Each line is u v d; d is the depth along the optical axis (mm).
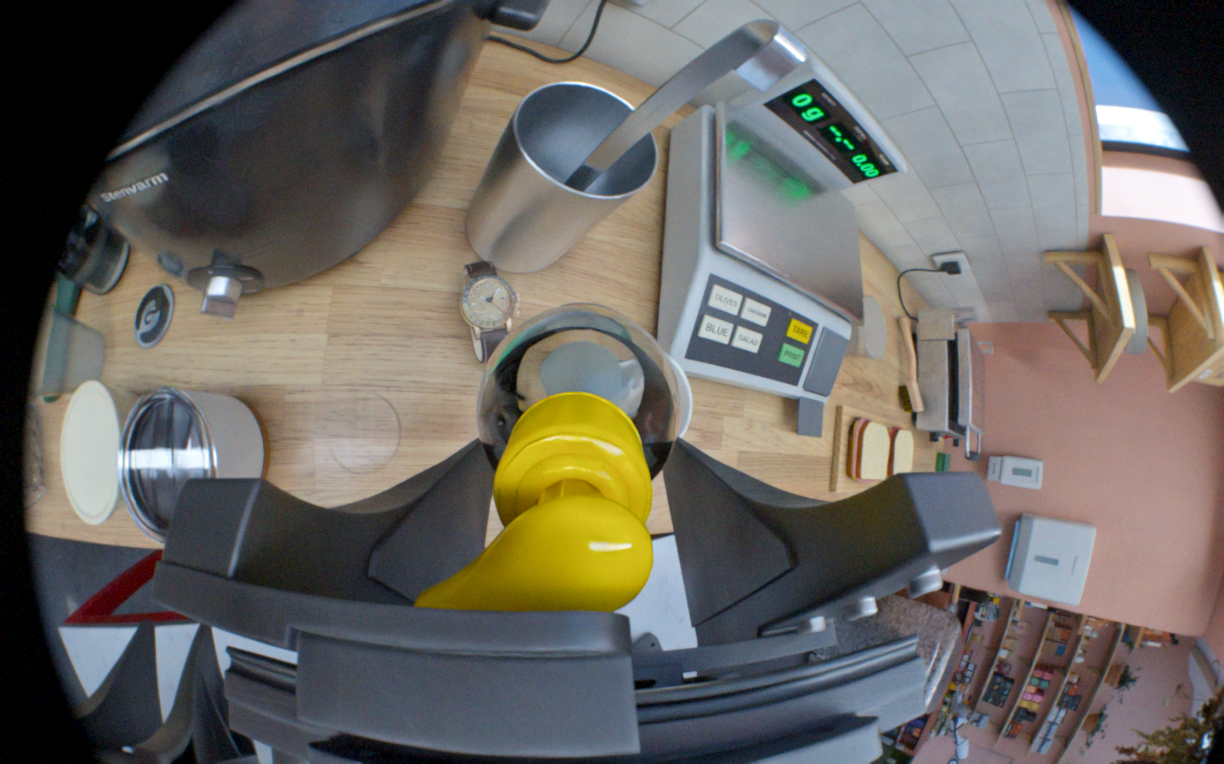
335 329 235
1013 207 381
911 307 856
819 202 407
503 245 264
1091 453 804
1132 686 992
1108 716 1168
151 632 74
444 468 95
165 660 139
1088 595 769
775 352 443
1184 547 376
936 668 1752
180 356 144
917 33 154
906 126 326
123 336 88
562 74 291
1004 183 337
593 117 213
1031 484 983
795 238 379
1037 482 961
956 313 716
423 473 90
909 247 674
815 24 201
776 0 179
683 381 337
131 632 107
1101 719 1179
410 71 86
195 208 58
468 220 269
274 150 68
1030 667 1993
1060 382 905
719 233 320
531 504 64
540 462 63
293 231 134
